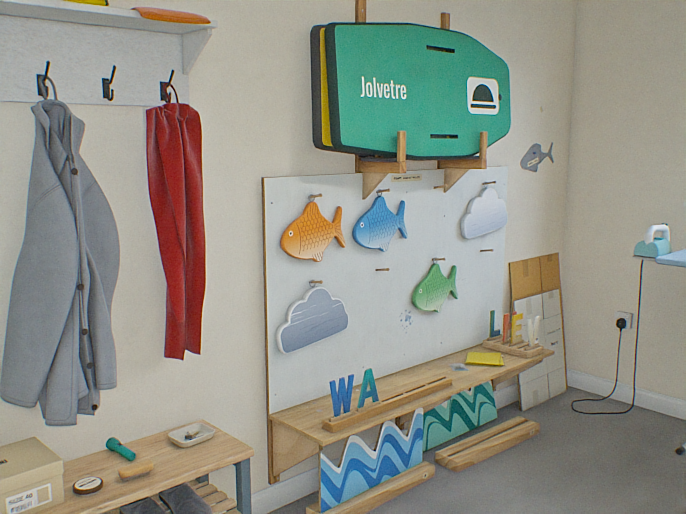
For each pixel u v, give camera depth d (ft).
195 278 7.114
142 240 6.905
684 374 11.193
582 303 12.407
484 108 9.417
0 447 6.024
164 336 7.216
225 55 7.271
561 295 12.464
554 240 12.300
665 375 11.429
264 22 7.547
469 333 10.740
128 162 6.698
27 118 6.017
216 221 7.464
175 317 7.040
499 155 10.833
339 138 7.686
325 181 8.315
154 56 6.674
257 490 8.357
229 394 7.884
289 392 8.366
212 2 7.087
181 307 6.822
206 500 7.158
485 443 9.999
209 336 7.596
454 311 10.403
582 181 12.123
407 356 9.791
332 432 7.673
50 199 5.766
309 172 8.258
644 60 11.069
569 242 12.455
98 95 6.355
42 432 6.471
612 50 11.441
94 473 6.359
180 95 6.915
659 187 11.133
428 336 10.056
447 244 10.076
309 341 8.354
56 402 5.973
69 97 6.180
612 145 11.636
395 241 9.303
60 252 5.774
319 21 8.061
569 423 11.084
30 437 6.401
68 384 5.991
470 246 10.462
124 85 6.509
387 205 9.105
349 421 7.843
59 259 5.777
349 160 8.674
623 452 10.062
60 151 5.822
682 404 11.232
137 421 7.132
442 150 8.858
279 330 8.040
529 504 8.640
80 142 6.030
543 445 10.294
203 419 7.687
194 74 7.055
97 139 6.461
